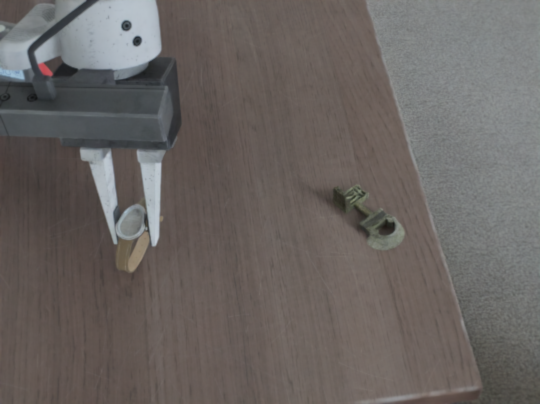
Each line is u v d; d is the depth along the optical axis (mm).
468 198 1854
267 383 729
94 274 802
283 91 924
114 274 801
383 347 742
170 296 784
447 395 718
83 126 625
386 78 927
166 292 787
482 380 1610
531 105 1997
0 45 666
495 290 1720
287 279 787
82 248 820
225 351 749
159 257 809
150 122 613
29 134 639
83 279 800
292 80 933
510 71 2064
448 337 744
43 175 875
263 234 818
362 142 877
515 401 1583
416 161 1921
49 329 771
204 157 877
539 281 1726
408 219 818
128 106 615
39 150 895
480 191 1863
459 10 2197
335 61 946
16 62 667
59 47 683
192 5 1012
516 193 1855
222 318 768
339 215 826
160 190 855
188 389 730
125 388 734
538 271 1739
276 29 981
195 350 751
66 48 673
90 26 652
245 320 765
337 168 859
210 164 871
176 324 767
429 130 1971
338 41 964
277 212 832
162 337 760
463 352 735
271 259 801
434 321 754
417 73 2077
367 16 985
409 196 834
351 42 962
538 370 1616
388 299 769
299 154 872
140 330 765
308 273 790
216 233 821
